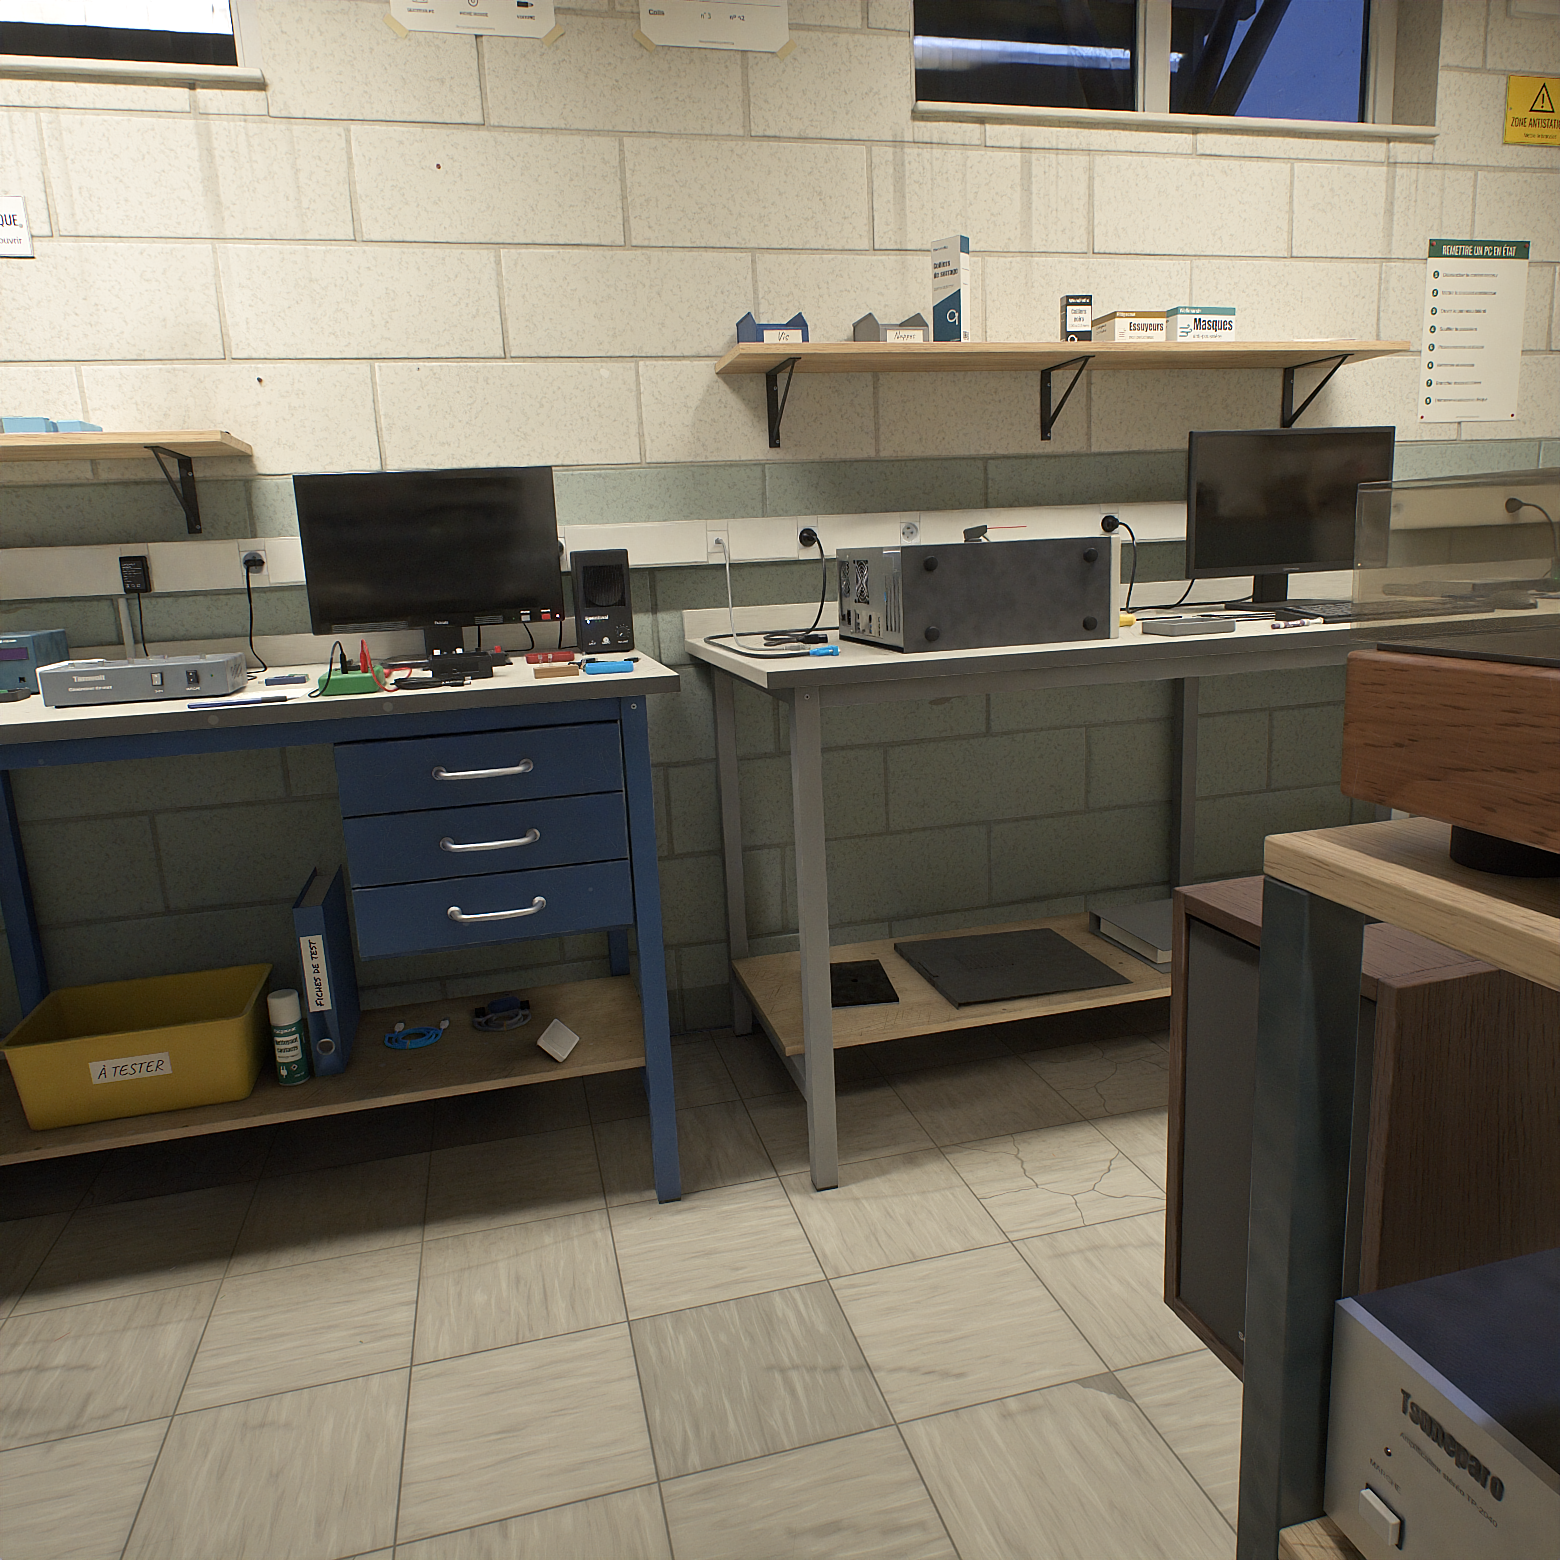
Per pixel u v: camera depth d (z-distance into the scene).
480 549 2.082
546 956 2.482
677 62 2.219
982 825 2.690
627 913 1.813
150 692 1.686
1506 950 0.379
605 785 1.766
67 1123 1.891
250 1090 1.974
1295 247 2.618
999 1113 2.172
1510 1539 0.423
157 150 2.031
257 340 2.124
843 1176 1.981
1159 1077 2.284
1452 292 2.741
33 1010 1.987
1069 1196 1.889
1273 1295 0.520
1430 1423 0.456
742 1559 1.240
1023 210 2.444
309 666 2.183
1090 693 2.696
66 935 2.230
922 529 2.460
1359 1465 0.501
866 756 2.584
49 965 2.232
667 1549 1.257
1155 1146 2.030
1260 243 2.595
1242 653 1.961
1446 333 2.757
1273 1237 0.516
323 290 2.137
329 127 2.092
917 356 2.243
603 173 2.222
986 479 2.538
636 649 2.409
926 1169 1.991
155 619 2.167
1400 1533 0.479
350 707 1.621
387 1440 1.432
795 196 2.321
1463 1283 0.513
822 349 2.152
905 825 2.640
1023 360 2.359
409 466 2.230
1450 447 2.822
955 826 2.676
